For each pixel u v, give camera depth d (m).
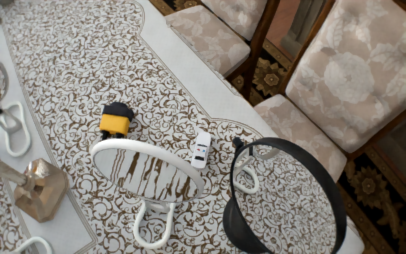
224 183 0.550
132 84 0.645
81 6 0.772
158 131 0.594
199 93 0.639
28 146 0.558
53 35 0.717
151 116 0.609
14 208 0.504
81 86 0.640
